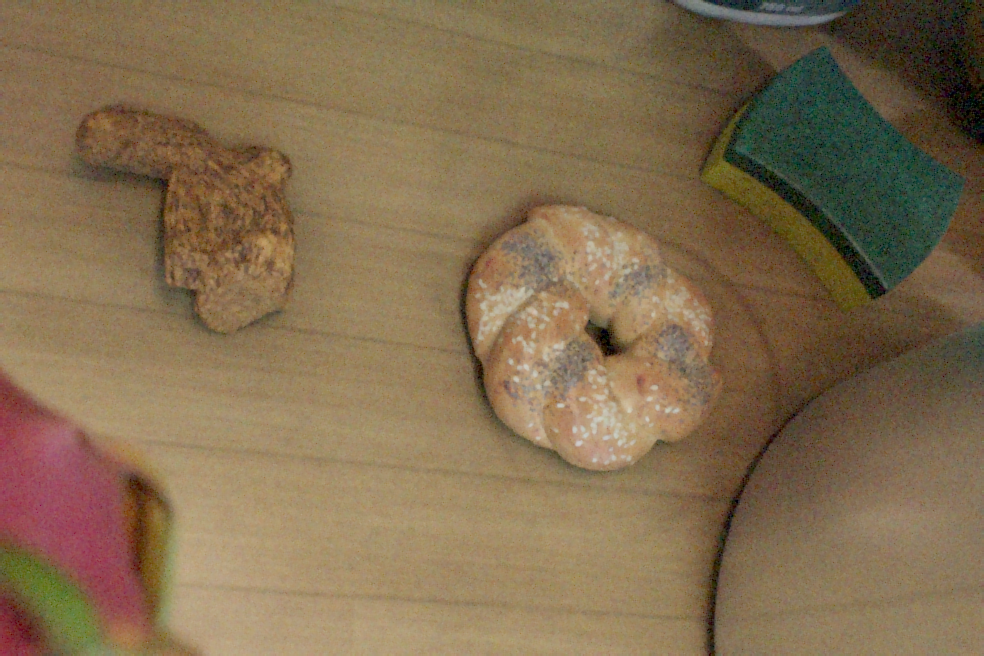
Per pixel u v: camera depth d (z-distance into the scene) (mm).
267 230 336
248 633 327
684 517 385
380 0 409
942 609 269
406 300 376
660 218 420
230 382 348
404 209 386
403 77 402
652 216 419
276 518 340
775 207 424
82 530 61
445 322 378
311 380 357
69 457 65
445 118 403
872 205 419
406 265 380
